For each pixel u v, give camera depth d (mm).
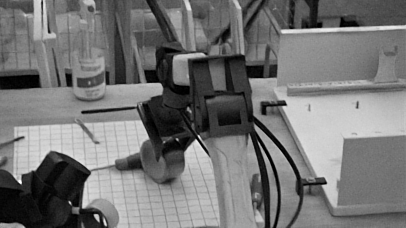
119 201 1976
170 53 1838
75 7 5350
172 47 1898
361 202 1956
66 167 1463
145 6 5401
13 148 2161
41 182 1453
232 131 1581
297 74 2437
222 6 4786
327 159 2121
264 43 4691
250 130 1584
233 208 1576
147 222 1912
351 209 1954
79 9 5325
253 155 2170
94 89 2370
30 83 4460
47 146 2173
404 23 5302
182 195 2007
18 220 1429
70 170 1463
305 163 2146
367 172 1926
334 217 1953
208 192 2021
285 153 1802
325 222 1936
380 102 2386
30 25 4796
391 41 2442
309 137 2210
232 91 1618
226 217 1576
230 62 1621
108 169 2091
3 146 2168
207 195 2010
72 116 2310
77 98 2397
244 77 1617
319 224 1928
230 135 1590
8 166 2090
